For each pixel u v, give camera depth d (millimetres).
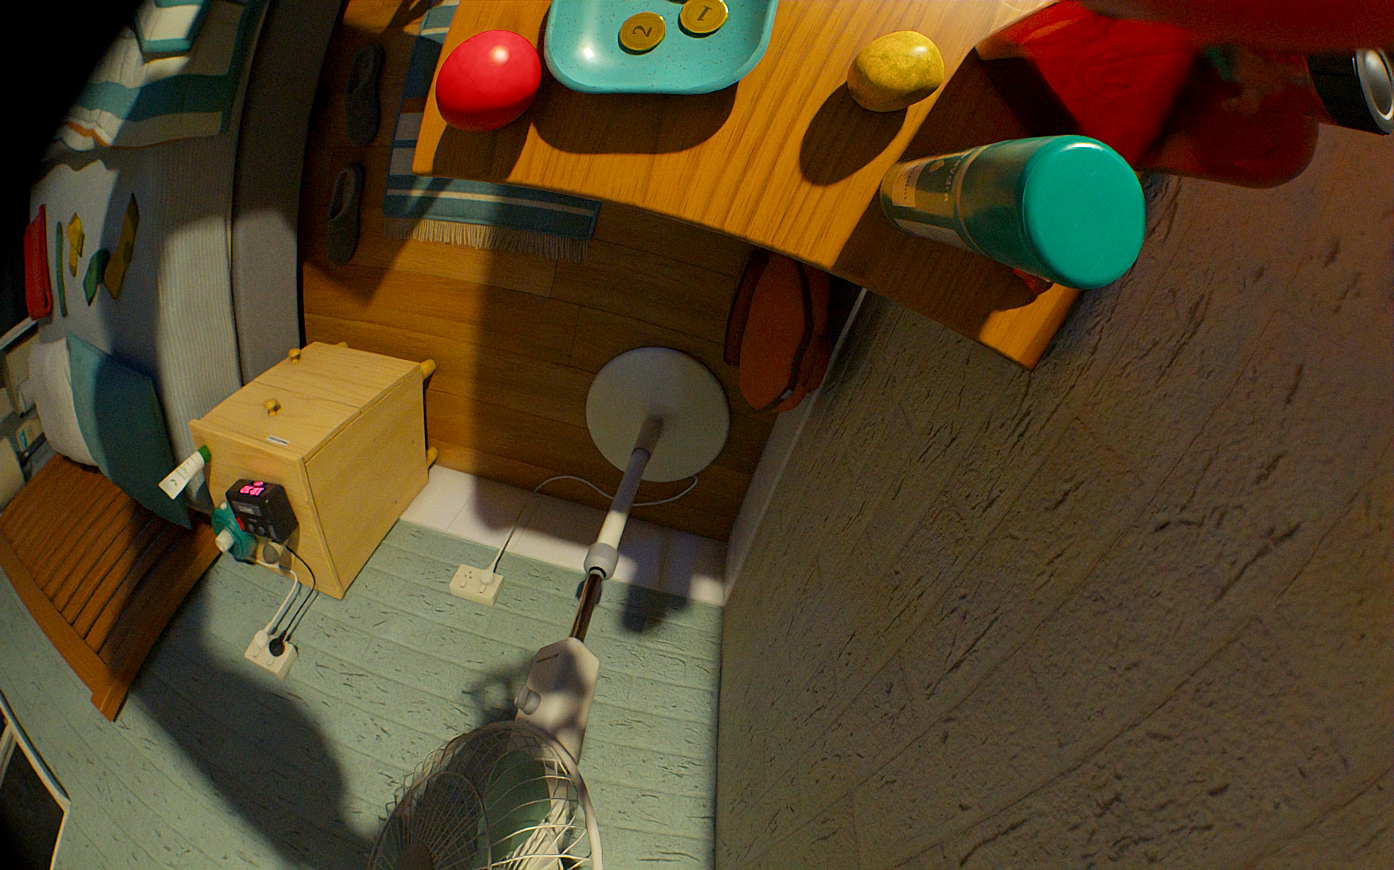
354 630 733
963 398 400
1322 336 108
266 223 444
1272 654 123
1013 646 279
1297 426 124
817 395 890
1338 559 102
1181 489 184
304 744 521
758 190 214
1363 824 62
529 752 453
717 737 962
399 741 643
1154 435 204
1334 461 106
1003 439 334
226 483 511
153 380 310
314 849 412
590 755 817
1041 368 304
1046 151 84
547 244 839
